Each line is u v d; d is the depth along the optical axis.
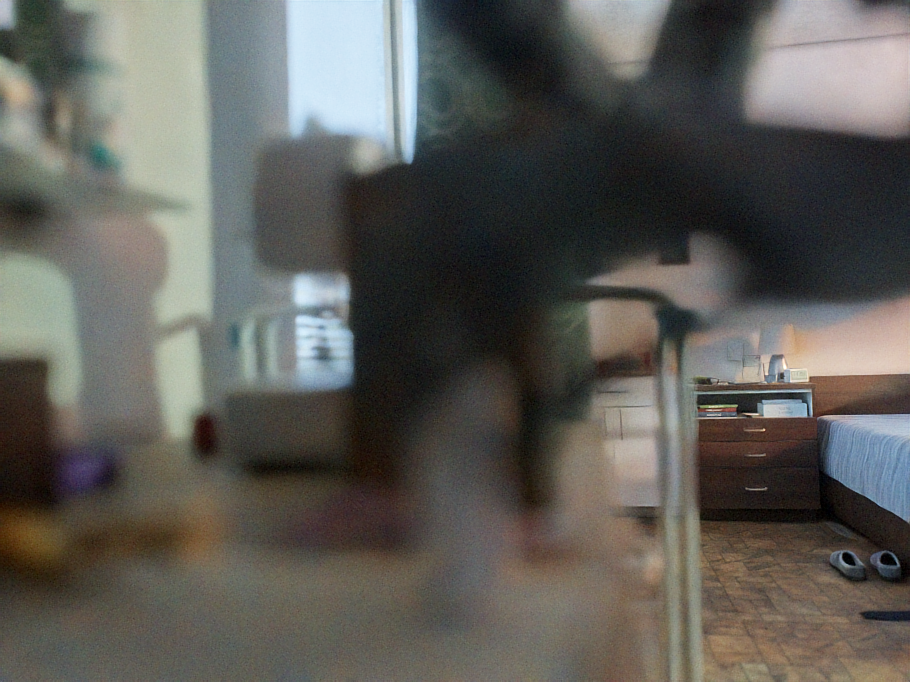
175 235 0.830
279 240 0.518
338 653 0.201
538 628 0.214
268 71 1.093
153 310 0.784
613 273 0.154
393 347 0.181
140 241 0.765
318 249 0.513
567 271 0.154
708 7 0.450
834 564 3.003
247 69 1.025
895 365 4.065
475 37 0.371
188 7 0.875
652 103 0.176
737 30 0.449
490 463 0.168
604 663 0.191
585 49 0.385
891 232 0.163
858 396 4.063
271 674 0.189
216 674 0.190
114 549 0.253
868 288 0.155
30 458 0.381
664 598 0.833
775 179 0.157
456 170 0.182
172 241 0.824
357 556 0.301
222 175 0.943
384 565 0.287
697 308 0.148
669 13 0.466
